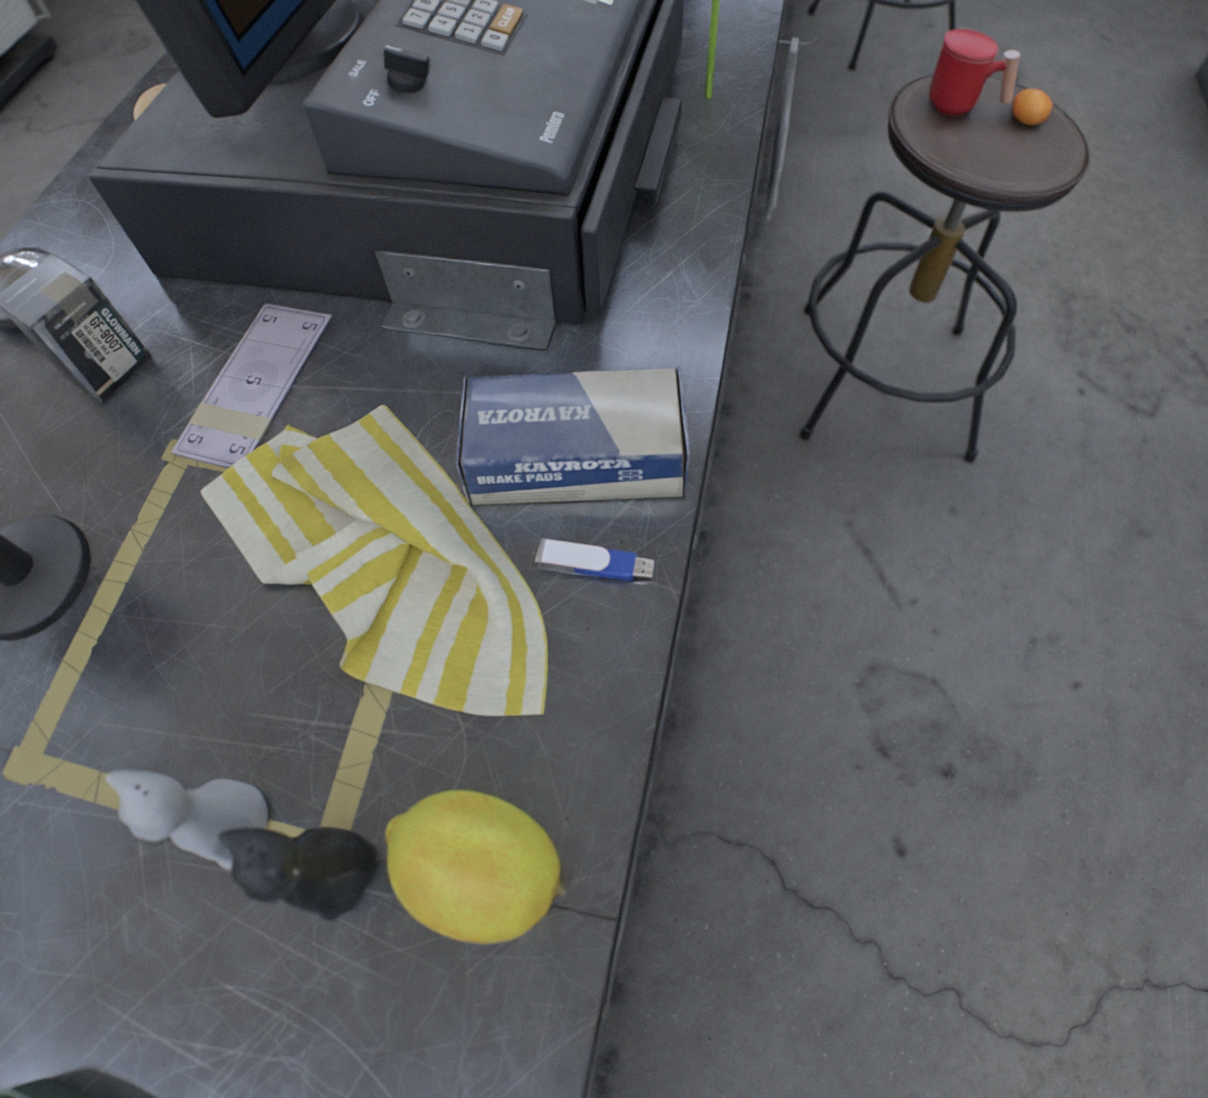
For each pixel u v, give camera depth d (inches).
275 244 23.72
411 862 14.75
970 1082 45.73
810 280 78.81
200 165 22.36
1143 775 54.79
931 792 54.81
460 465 20.38
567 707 18.86
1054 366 73.47
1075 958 49.02
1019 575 62.91
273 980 15.87
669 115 27.72
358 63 20.73
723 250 26.14
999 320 76.31
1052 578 62.72
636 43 24.98
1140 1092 44.94
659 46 25.79
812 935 50.43
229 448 22.43
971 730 56.90
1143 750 55.68
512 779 18.04
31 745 18.31
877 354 74.12
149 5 18.22
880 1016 47.85
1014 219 83.70
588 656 19.47
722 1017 48.11
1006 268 79.90
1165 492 66.54
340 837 16.12
